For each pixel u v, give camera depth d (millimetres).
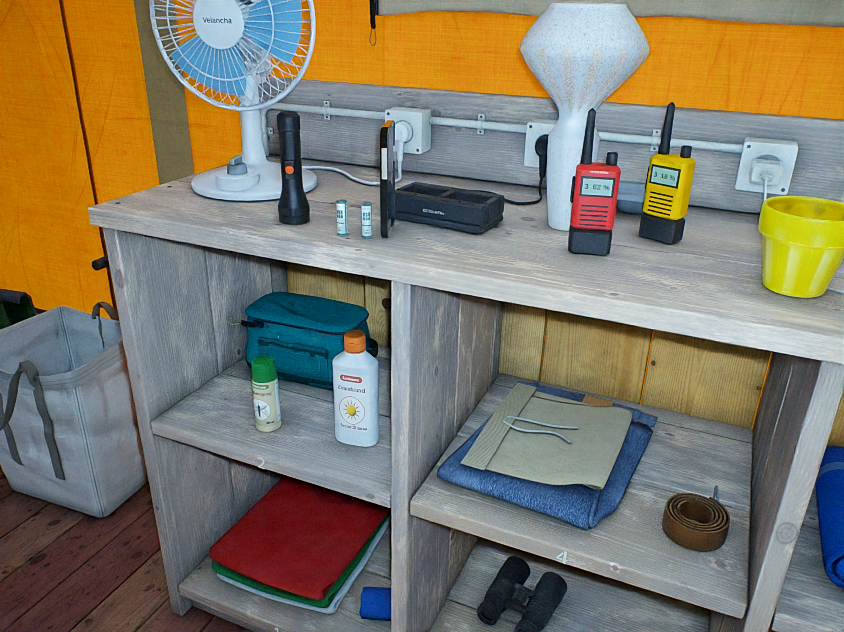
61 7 1642
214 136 1607
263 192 1123
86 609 1459
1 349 1703
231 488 1520
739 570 946
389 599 1313
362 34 1370
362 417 1156
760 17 1089
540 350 1373
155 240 1175
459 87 1332
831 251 764
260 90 1389
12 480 1764
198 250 1278
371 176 1294
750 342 751
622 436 1141
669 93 1189
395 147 1268
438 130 1271
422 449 1080
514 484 1050
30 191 1924
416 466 1070
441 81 1341
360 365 1118
